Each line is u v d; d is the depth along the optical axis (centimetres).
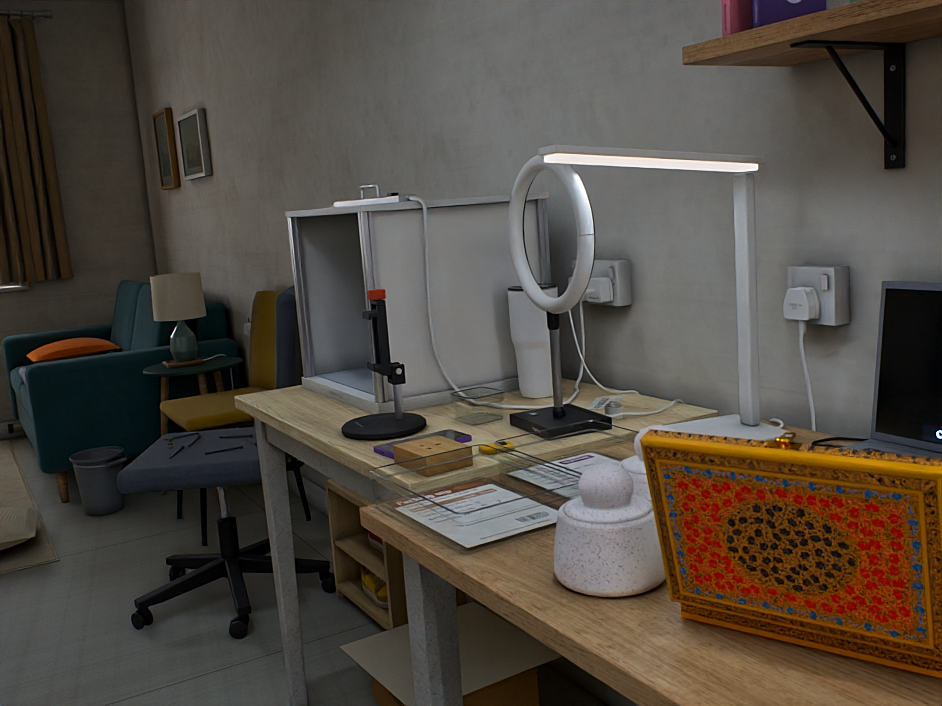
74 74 528.8
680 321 171.1
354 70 278.2
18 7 511.5
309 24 303.2
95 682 235.2
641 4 168.3
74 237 537.1
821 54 130.6
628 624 83.9
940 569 65.6
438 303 181.6
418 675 123.5
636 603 88.1
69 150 531.3
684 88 162.0
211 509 370.2
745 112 151.0
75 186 534.8
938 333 122.8
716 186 158.7
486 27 213.2
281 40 327.1
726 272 159.5
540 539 106.4
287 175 341.1
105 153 541.1
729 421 146.1
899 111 127.0
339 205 204.2
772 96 145.8
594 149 126.5
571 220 195.5
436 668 121.2
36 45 500.7
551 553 102.0
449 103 232.5
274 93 340.9
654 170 171.5
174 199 497.6
